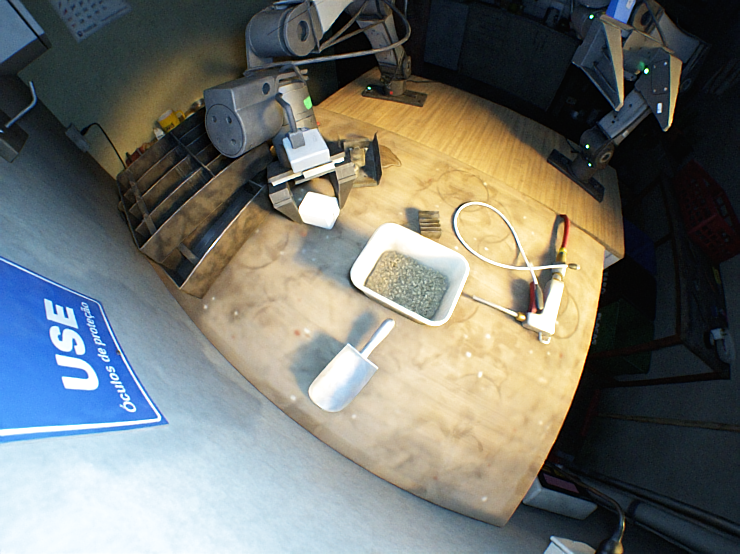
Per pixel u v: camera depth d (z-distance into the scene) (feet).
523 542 0.509
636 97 0.904
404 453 0.835
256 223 1.303
